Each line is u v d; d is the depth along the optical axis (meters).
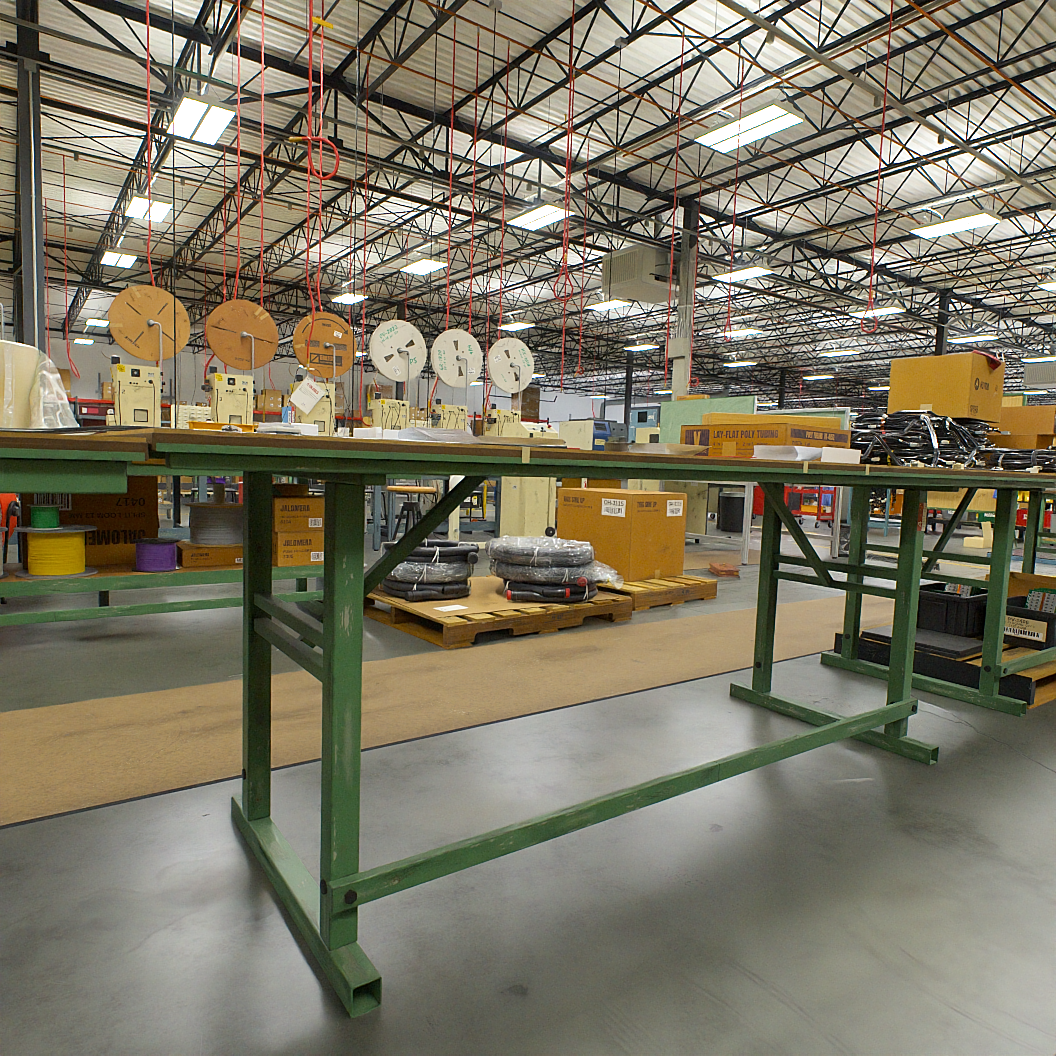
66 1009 1.103
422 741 2.196
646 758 2.130
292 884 1.360
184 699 2.473
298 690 2.610
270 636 1.449
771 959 1.275
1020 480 2.245
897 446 2.702
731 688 2.742
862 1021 1.138
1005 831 1.769
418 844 1.611
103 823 1.651
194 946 1.254
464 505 10.643
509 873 1.511
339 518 1.120
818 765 2.126
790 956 1.284
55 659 2.894
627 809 1.522
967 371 2.939
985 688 2.713
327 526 1.143
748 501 6.425
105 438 0.814
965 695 2.771
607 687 2.779
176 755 2.019
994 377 3.077
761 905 1.432
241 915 1.342
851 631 3.143
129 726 2.216
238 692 2.565
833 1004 1.172
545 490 6.532
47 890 1.395
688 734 2.334
